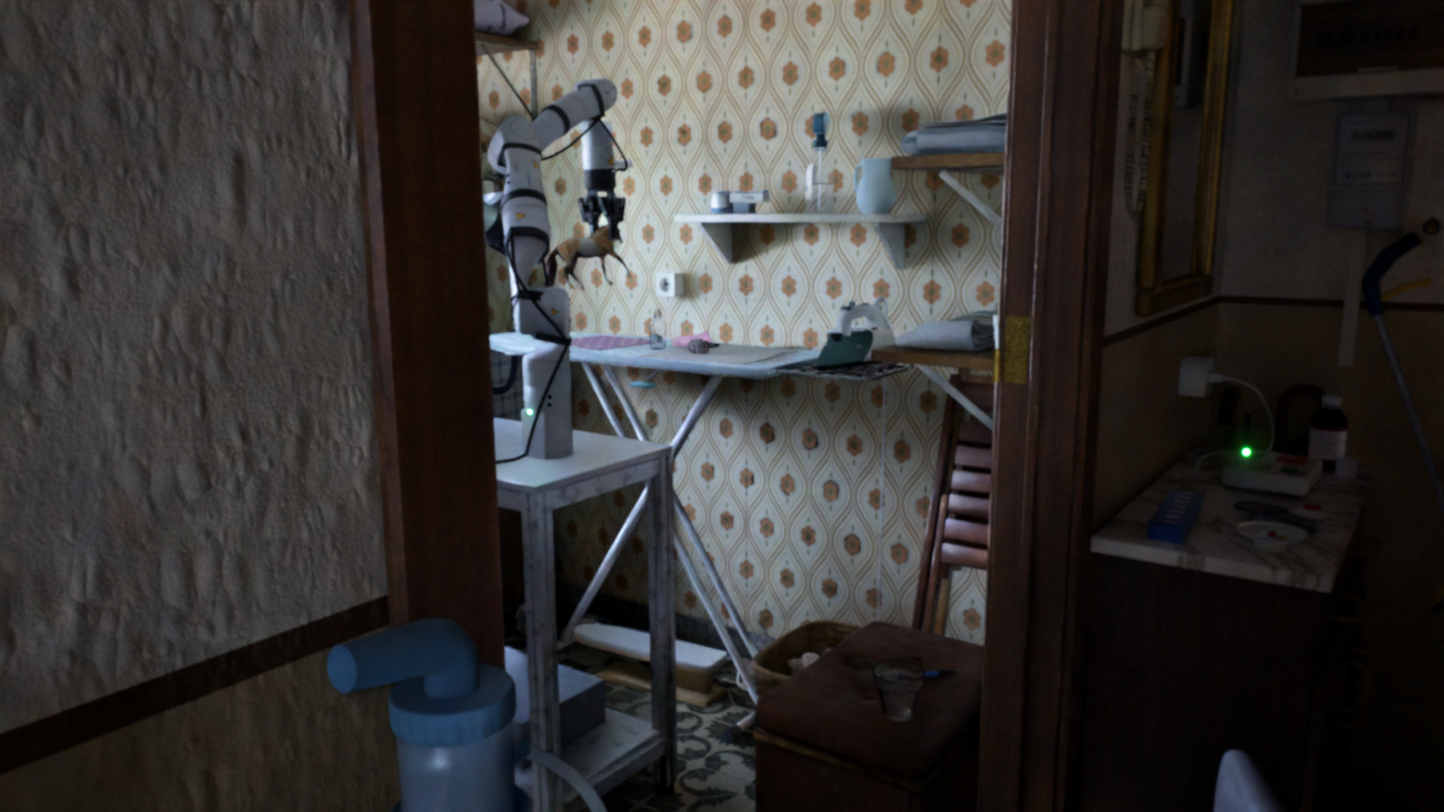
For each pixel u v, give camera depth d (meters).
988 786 1.541
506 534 3.175
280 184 0.432
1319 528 1.503
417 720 0.365
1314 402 2.075
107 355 0.383
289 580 0.454
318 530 0.464
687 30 2.784
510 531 3.188
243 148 0.417
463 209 0.494
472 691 0.381
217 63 0.405
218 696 0.433
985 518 2.342
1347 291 1.998
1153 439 1.780
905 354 1.734
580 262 3.128
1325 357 2.052
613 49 2.934
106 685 0.395
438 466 0.498
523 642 3.107
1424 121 1.904
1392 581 2.046
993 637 1.500
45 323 0.365
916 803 1.693
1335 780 1.709
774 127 2.678
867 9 2.484
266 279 0.431
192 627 0.421
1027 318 1.398
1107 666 1.498
